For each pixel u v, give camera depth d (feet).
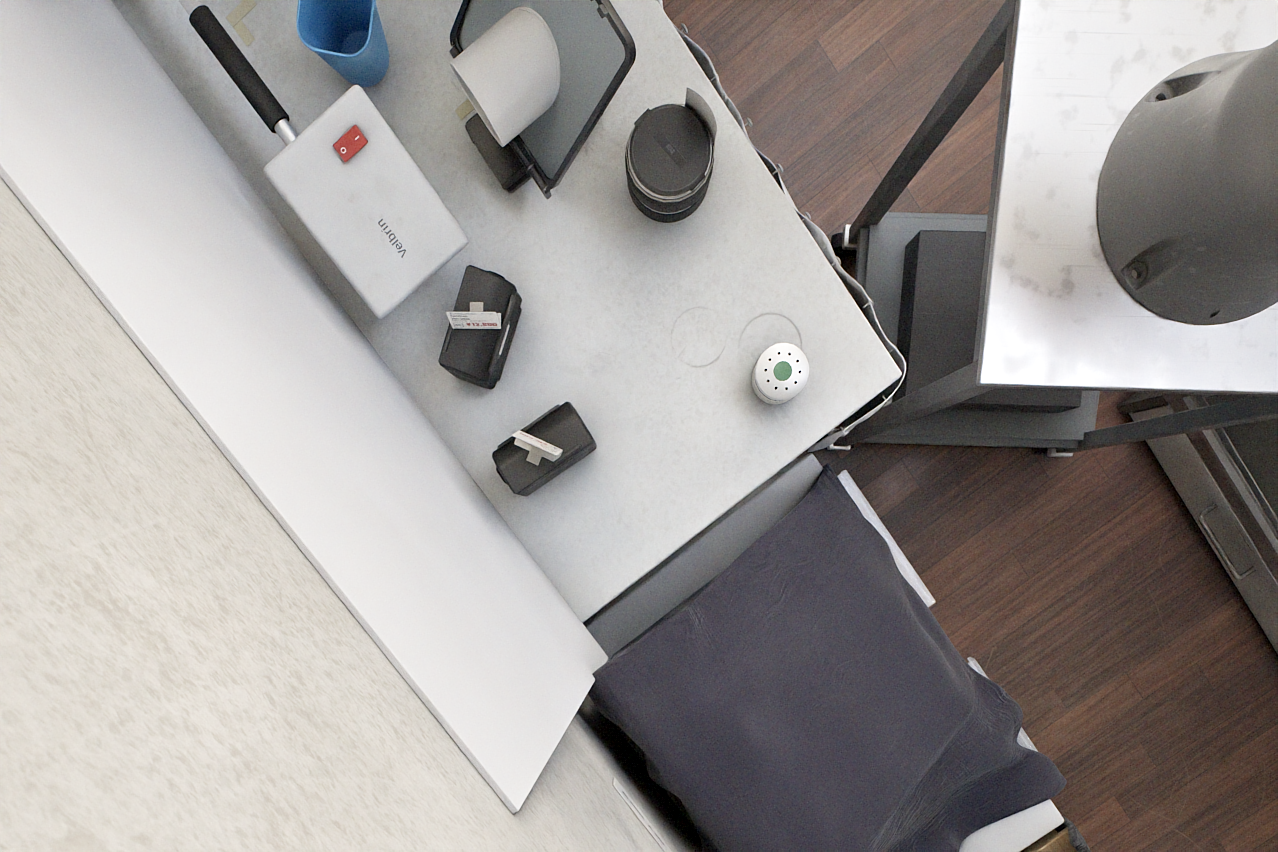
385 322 3.584
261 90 3.181
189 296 2.304
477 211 3.497
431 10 3.363
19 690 0.984
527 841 2.109
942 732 3.898
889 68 6.466
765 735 3.455
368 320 3.584
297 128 3.451
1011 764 4.329
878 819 3.661
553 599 3.625
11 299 1.567
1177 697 7.328
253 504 1.952
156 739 1.138
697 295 3.542
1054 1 3.483
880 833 3.692
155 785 1.080
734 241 3.500
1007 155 3.593
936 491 7.042
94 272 1.937
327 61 3.208
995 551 7.125
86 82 2.610
